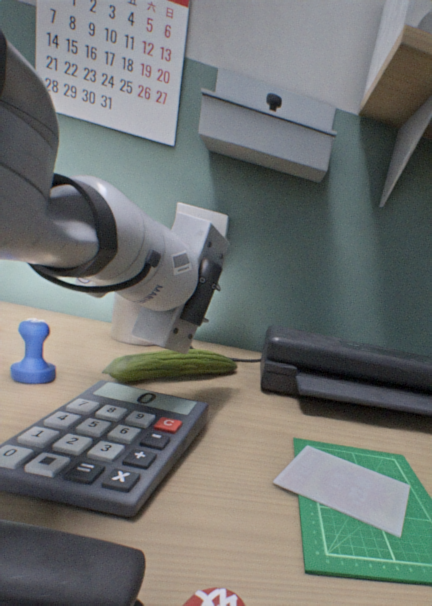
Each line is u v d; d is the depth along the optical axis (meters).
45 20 0.536
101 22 0.544
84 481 0.236
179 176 0.622
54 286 0.649
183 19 0.555
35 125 0.182
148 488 0.249
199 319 0.378
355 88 0.615
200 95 0.591
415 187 0.674
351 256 0.697
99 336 0.583
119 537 0.221
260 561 0.229
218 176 0.629
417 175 0.668
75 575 0.142
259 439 0.381
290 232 0.671
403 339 0.761
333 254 0.692
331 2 0.576
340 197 0.663
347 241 0.688
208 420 0.395
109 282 0.276
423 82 0.483
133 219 0.258
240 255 0.672
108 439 0.283
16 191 0.176
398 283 0.724
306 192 0.654
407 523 0.296
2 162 0.169
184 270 0.322
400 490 0.338
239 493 0.288
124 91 0.572
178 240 0.320
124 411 0.316
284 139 0.545
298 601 0.208
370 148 0.645
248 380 0.550
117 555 0.158
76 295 0.658
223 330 0.709
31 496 0.231
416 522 0.301
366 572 0.236
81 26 0.543
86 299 0.662
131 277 0.279
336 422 0.474
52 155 0.197
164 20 0.552
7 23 0.536
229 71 0.582
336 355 0.522
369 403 0.481
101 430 0.285
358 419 0.503
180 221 0.368
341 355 0.524
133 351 0.553
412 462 0.414
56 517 0.224
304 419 0.459
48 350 0.477
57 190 0.246
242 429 0.394
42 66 0.551
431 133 0.627
